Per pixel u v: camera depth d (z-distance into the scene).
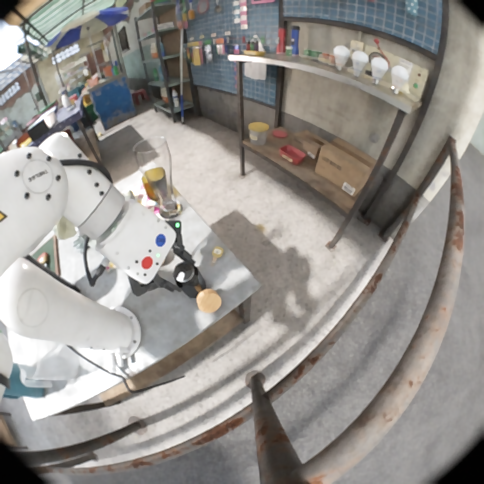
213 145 1.746
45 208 0.089
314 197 1.321
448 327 0.677
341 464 0.056
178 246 0.321
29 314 0.111
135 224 0.240
